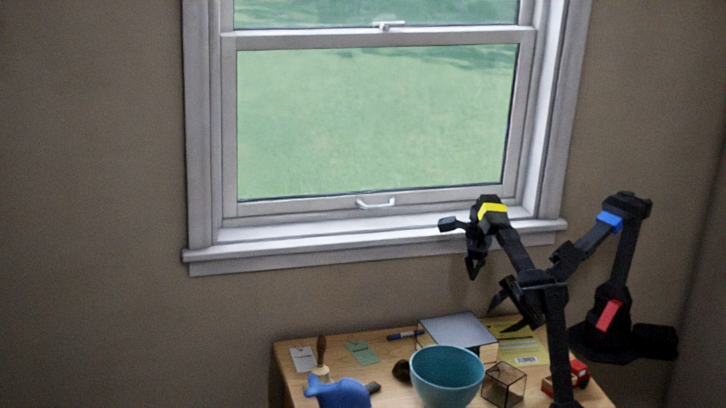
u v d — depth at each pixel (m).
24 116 2.165
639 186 2.740
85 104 2.192
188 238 2.395
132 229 2.357
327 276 2.574
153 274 2.425
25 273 2.327
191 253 2.392
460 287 2.714
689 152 2.738
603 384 3.035
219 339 2.563
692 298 2.952
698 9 2.543
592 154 2.647
